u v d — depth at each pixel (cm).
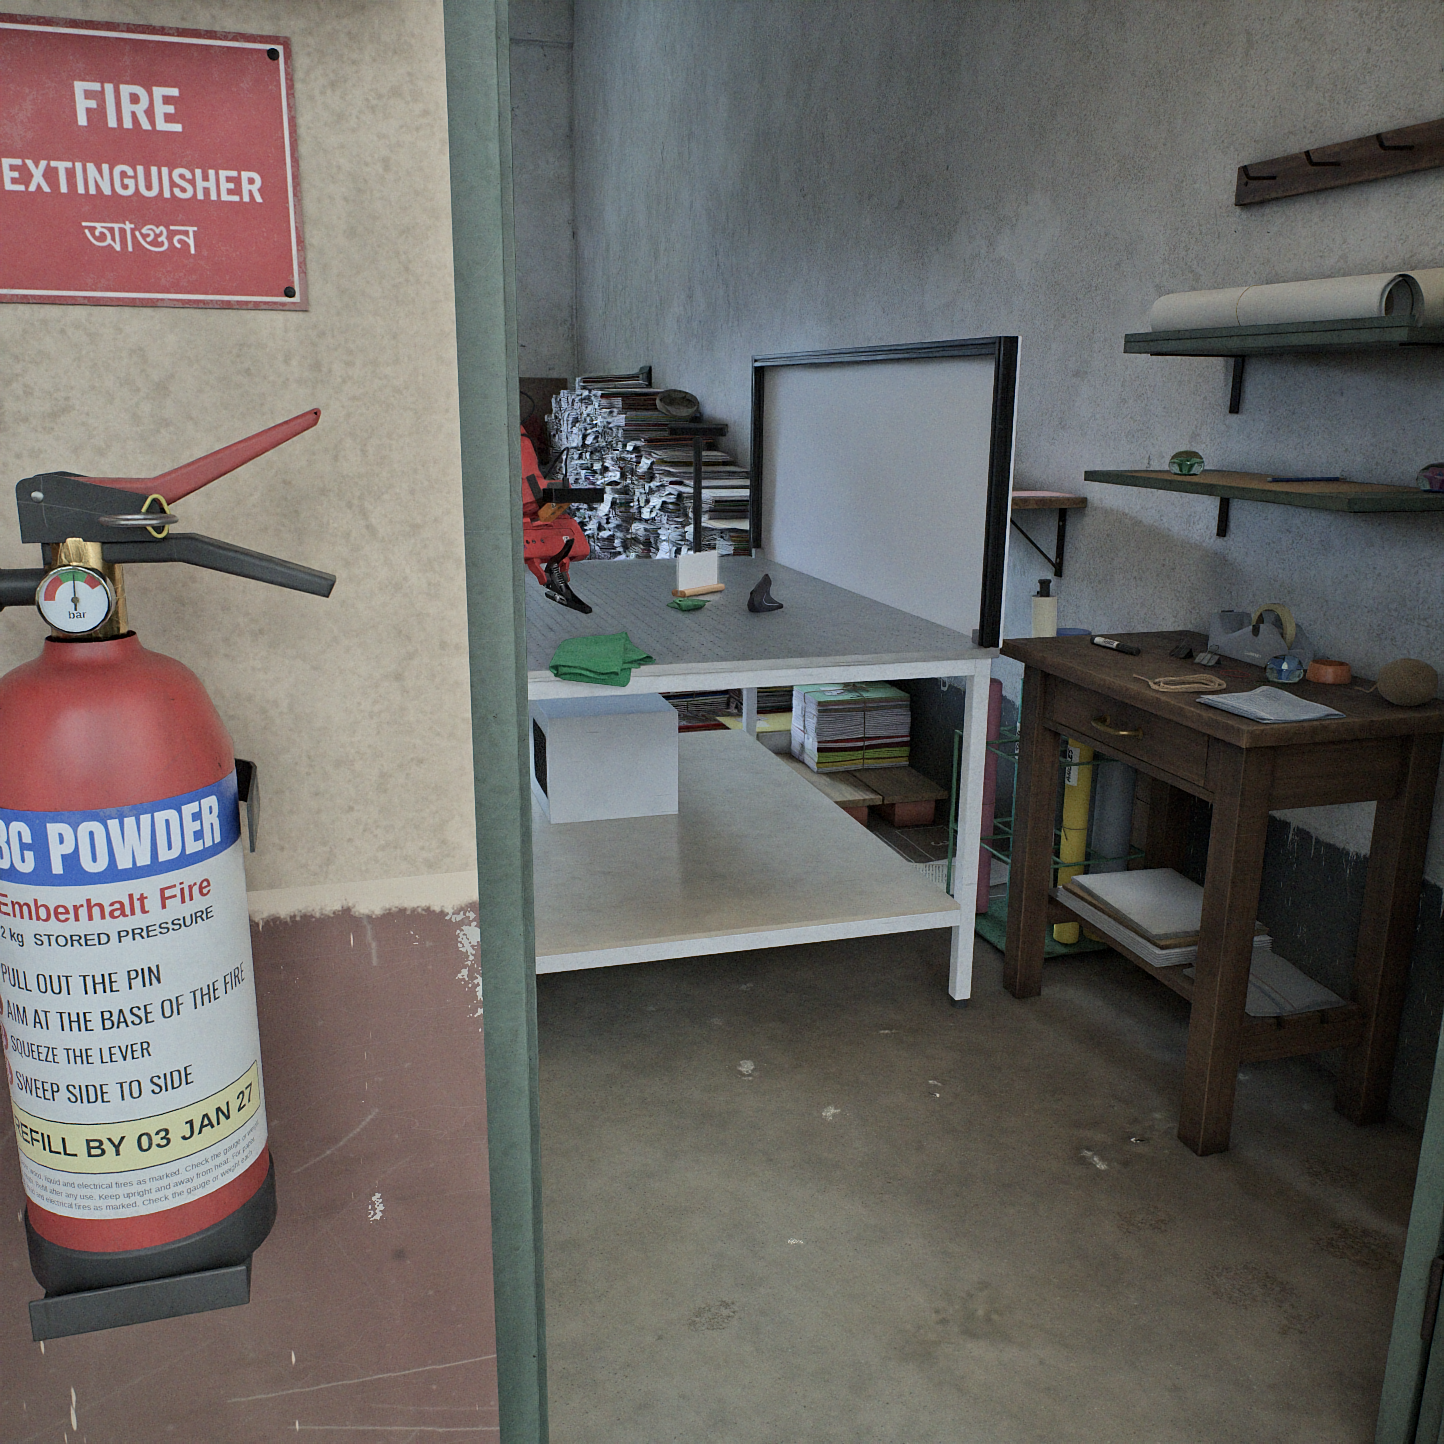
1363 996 219.9
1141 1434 156.7
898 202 392.9
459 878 72.2
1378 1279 184.8
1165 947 233.3
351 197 62.5
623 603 293.6
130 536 55.0
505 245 81.5
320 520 65.6
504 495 81.7
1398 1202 202.6
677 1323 174.6
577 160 838.7
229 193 60.7
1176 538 275.3
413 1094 74.5
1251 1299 180.4
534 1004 94.5
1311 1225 196.7
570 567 352.9
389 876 71.0
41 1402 72.4
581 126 820.4
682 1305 178.1
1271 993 220.1
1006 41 327.9
